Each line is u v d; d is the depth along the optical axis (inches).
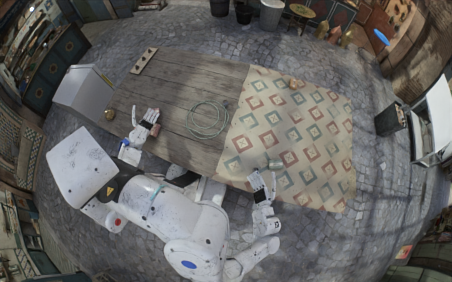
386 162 57.10
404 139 61.15
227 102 35.66
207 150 32.91
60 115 72.43
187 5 112.77
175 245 7.70
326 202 27.39
